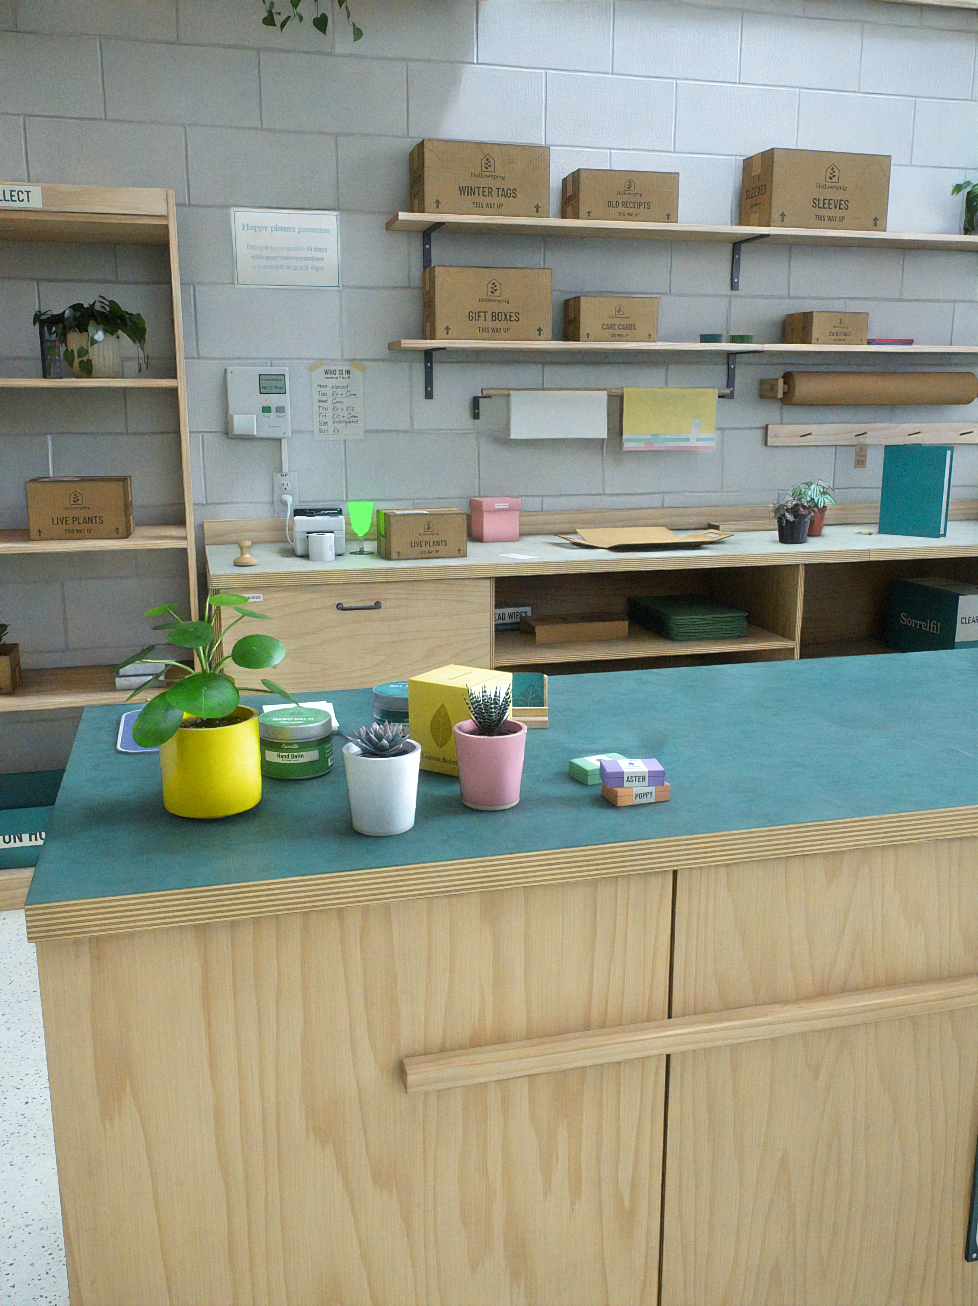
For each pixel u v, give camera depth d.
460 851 1.058
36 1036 2.402
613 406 3.540
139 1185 1.057
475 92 3.239
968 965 1.257
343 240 3.231
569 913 1.114
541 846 1.070
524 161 3.126
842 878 1.189
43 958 0.989
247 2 3.041
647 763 1.197
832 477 3.787
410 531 2.967
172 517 3.270
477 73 3.229
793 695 1.612
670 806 1.174
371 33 3.136
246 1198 1.088
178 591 3.318
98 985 1.007
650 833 1.101
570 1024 1.141
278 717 1.277
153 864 1.030
